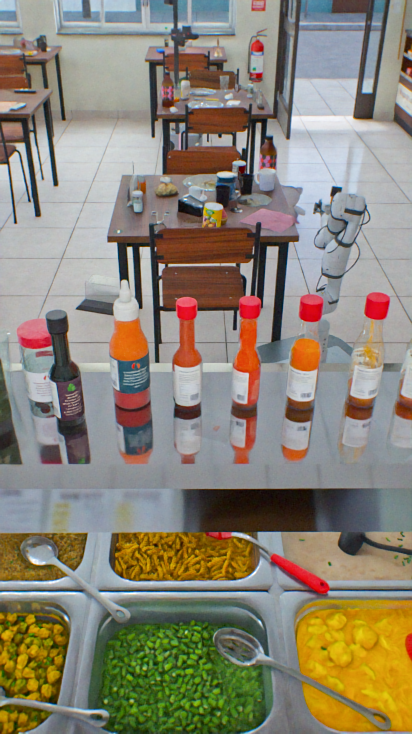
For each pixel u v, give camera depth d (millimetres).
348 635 1111
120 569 1220
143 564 1222
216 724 1002
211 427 892
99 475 818
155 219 2813
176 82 5915
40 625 1122
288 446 861
